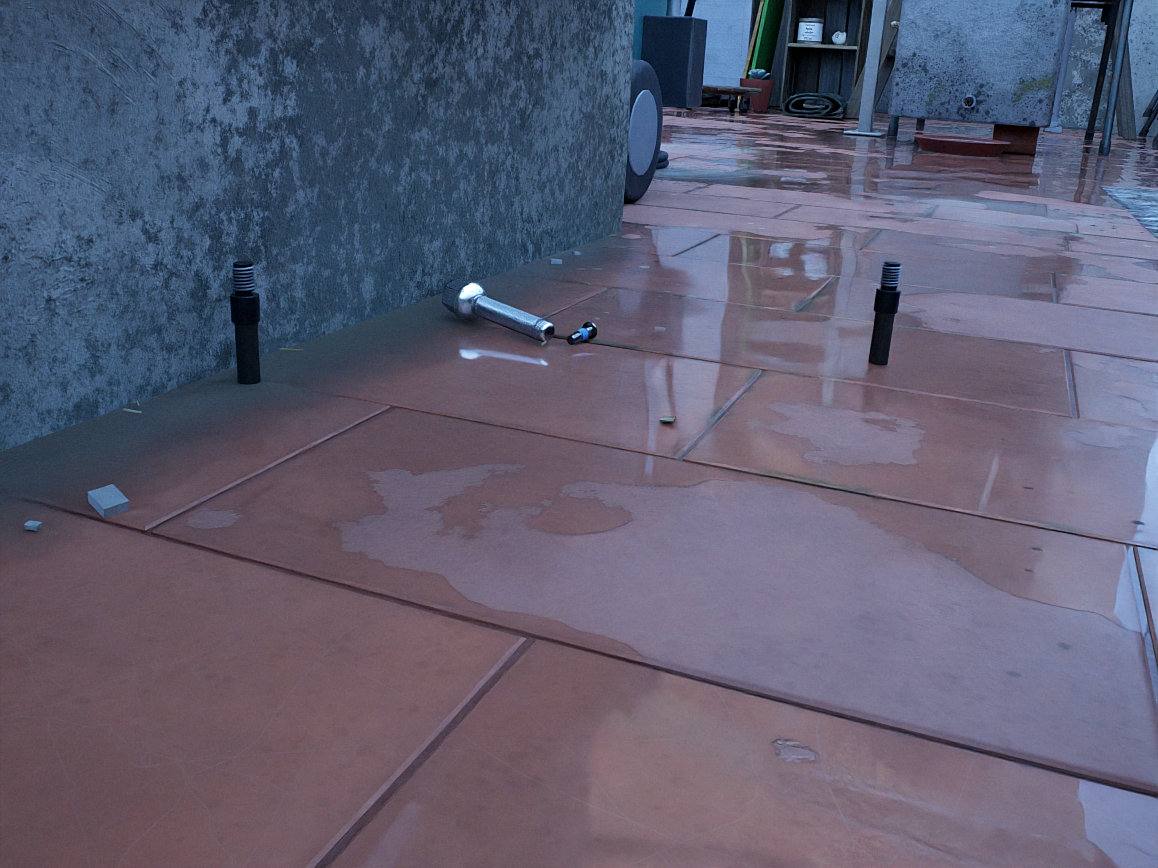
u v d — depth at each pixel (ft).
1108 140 8.696
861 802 0.714
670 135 7.684
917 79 7.829
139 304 1.398
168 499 1.136
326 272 1.788
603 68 2.750
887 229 3.464
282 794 0.696
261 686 0.813
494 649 0.883
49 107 1.210
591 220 2.863
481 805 0.693
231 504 1.133
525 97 2.380
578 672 0.852
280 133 1.613
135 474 1.197
